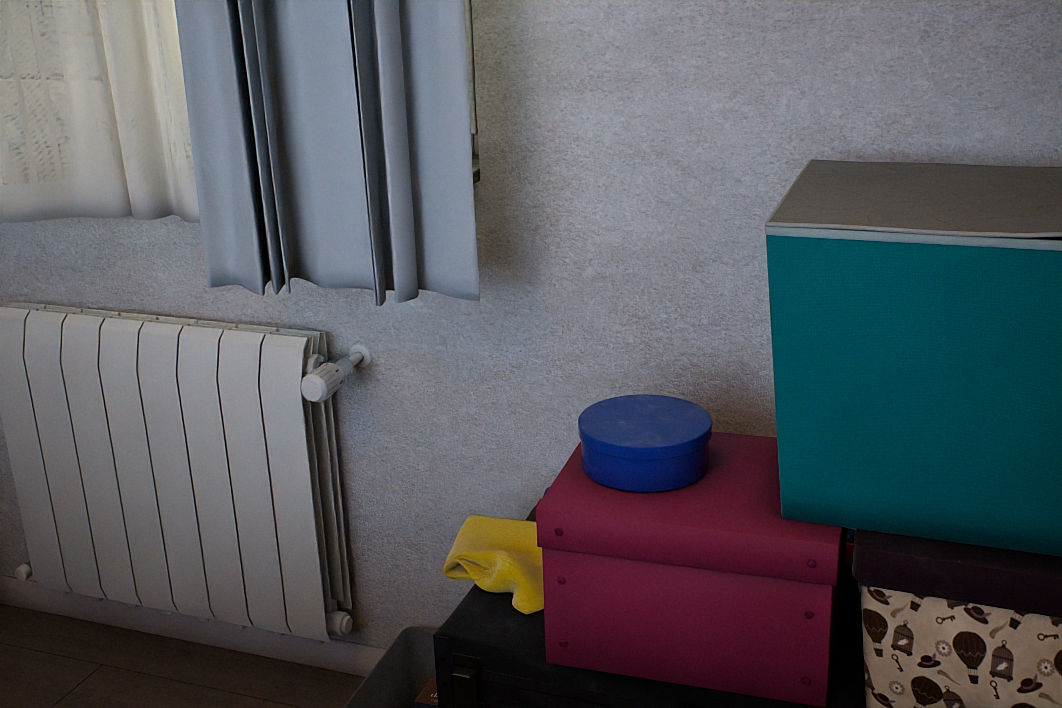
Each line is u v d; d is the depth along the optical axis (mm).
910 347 1272
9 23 1867
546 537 1457
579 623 1491
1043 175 1443
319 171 1717
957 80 1578
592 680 1534
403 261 1688
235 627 2368
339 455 2145
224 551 2157
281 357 1985
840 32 1609
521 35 1765
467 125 1611
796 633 1403
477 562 1713
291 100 1710
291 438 2016
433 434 2058
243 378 2012
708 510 1428
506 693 1589
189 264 2119
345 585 2204
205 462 2101
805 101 1654
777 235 1290
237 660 2361
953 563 1301
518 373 1959
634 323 1856
